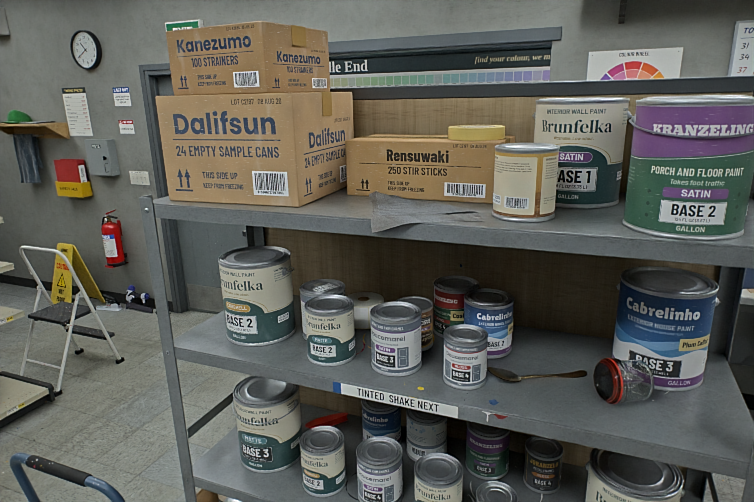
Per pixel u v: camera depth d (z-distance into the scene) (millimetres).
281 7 3559
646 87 1068
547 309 1275
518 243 853
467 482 1289
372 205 1051
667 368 991
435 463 1180
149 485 2618
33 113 4748
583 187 972
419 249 1362
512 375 1063
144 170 4424
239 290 1187
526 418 933
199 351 1205
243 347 1219
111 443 2946
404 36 3297
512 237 854
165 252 4571
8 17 4547
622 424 907
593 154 954
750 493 816
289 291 1250
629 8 2804
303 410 1600
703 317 965
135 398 3384
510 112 1185
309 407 1614
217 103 1051
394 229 931
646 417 924
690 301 949
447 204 994
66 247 4705
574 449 1347
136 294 4784
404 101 1271
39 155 4867
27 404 3184
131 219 4637
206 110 1064
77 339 4242
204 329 1319
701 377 1018
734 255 740
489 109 1200
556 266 1238
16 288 5441
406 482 1294
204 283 4613
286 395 1324
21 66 4646
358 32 3402
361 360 1146
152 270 1185
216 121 1064
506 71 4968
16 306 4960
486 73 5041
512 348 1183
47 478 2684
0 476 2707
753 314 2926
